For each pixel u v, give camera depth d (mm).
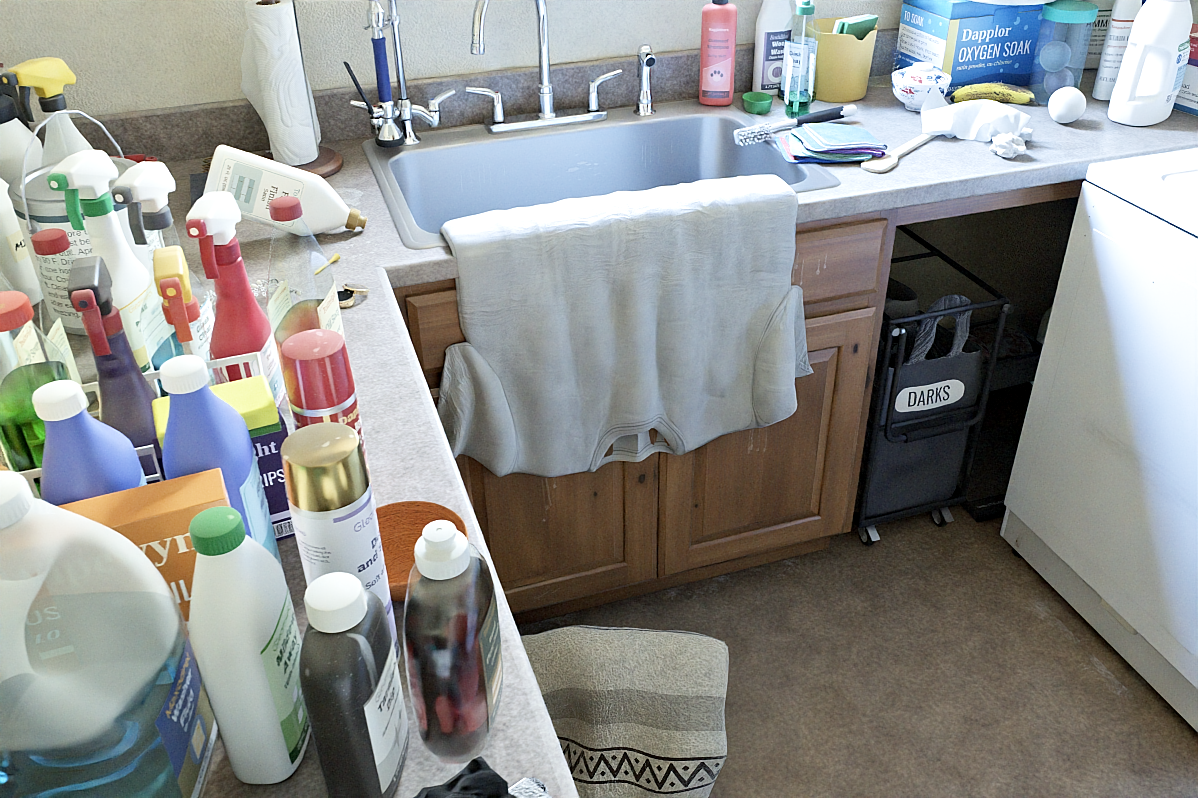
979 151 1974
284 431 1005
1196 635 1854
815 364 1980
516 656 929
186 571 839
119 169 1427
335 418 1007
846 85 2210
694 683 1815
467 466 1846
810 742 1955
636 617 2236
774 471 2093
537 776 823
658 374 1857
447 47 2077
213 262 1121
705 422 1947
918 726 1981
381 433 1223
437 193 2078
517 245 1636
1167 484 1854
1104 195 1872
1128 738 1947
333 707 719
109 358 1028
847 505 2223
